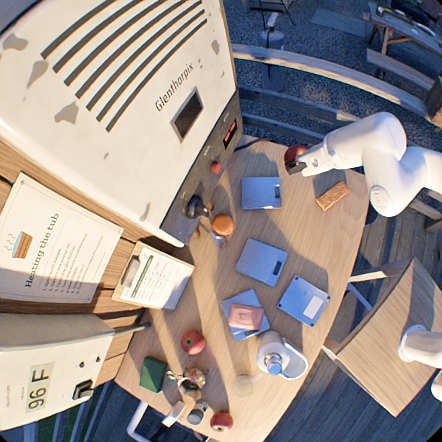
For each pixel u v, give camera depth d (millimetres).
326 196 647
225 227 669
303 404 1088
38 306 275
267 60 810
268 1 2366
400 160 250
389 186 251
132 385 578
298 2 2631
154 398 553
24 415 158
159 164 266
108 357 528
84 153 160
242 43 2295
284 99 1023
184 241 419
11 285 217
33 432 438
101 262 402
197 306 633
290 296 578
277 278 604
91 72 131
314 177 689
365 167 287
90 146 163
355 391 1032
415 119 1555
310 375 1157
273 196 680
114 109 170
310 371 1167
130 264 490
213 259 669
